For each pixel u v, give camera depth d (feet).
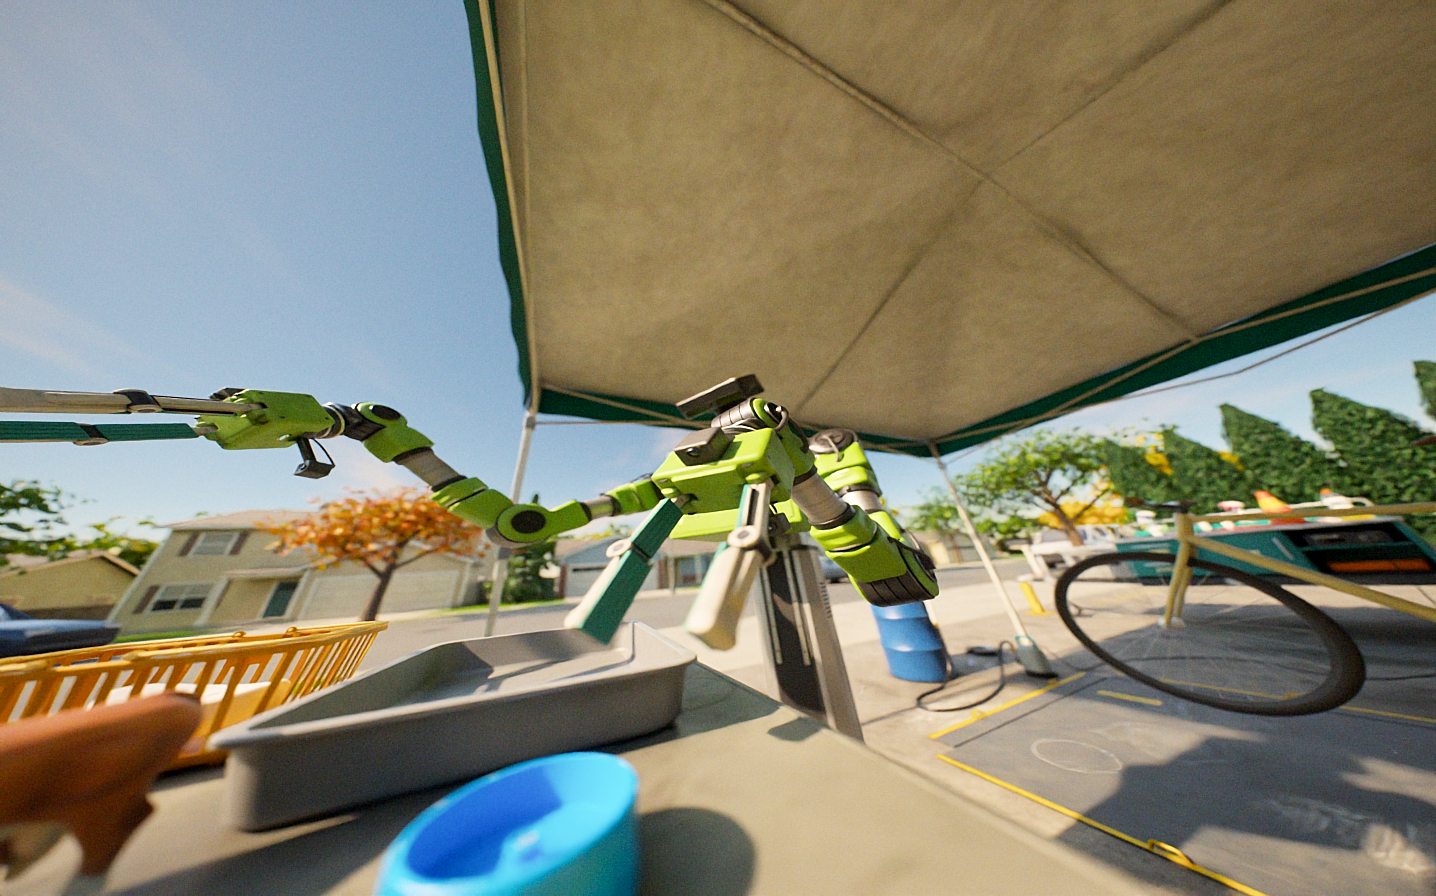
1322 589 12.811
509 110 2.439
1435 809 2.671
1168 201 4.233
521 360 4.494
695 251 3.963
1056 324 5.869
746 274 4.681
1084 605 13.307
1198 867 2.337
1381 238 4.201
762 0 2.200
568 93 2.397
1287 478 18.493
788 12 2.287
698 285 4.550
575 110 2.493
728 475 0.786
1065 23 3.000
